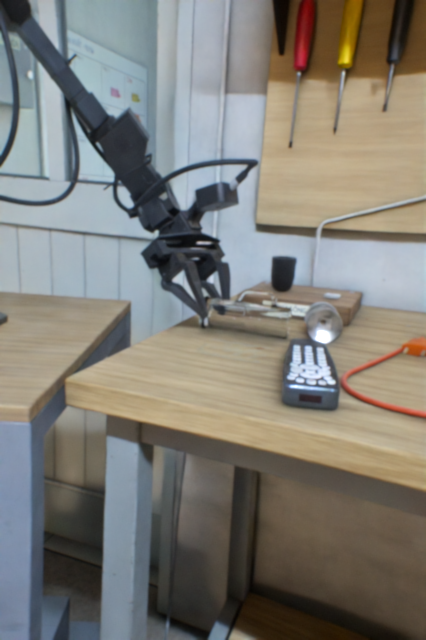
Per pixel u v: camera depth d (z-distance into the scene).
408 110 0.880
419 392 0.558
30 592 0.536
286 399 0.497
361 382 0.576
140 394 0.511
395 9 0.830
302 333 0.761
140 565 0.615
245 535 1.103
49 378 0.554
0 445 0.496
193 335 0.720
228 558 1.132
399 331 0.801
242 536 1.106
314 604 1.161
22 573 0.529
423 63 0.861
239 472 1.076
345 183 0.935
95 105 0.715
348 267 0.981
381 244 0.952
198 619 1.286
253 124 0.988
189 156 1.046
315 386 0.492
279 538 1.158
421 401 0.534
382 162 0.908
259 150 0.994
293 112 0.909
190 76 1.012
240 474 1.076
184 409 0.495
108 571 0.613
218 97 1.001
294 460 0.503
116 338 0.843
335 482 0.492
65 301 0.904
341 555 1.113
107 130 0.729
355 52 0.890
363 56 0.887
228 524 1.200
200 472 1.199
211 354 0.640
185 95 1.023
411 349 0.682
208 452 0.536
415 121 0.879
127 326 0.921
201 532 1.232
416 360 0.665
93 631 1.077
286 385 0.494
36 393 0.514
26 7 0.659
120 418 0.562
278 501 1.140
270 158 0.973
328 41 0.901
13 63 0.631
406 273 0.948
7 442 0.495
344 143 0.923
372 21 0.874
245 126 0.994
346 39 0.855
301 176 0.959
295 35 0.886
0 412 0.488
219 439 0.488
